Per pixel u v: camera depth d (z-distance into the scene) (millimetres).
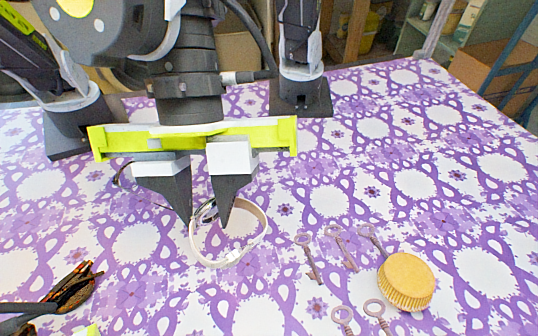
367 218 486
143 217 495
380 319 381
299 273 427
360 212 494
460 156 575
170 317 394
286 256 444
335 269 430
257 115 672
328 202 508
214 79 245
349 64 816
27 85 515
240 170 256
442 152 583
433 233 468
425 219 484
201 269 434
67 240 472
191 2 224
